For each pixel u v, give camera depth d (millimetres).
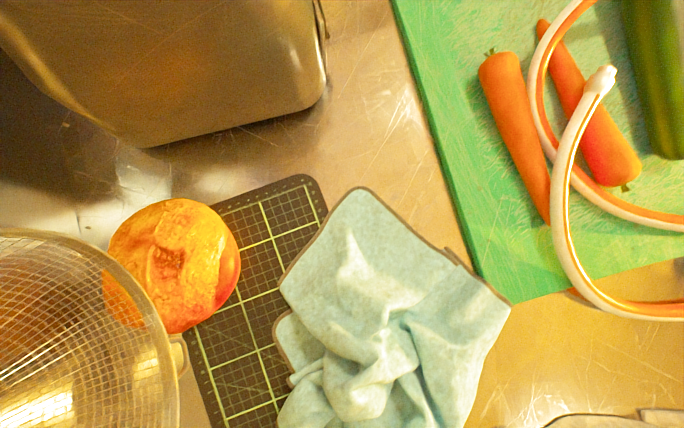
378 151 404
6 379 286
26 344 302
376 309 343
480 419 375
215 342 377
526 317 387
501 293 374
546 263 378
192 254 339
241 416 369
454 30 405
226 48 270
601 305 367
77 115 404
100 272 386
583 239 382
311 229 391
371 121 408
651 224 372
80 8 222
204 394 371
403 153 404
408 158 404
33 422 298
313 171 401
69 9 222
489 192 386
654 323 388
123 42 246
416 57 401
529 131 365
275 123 406
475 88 398
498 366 381
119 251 341
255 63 289
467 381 349
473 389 358
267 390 372
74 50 244
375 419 359
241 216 391
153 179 397
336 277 363
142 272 332
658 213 370
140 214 354
